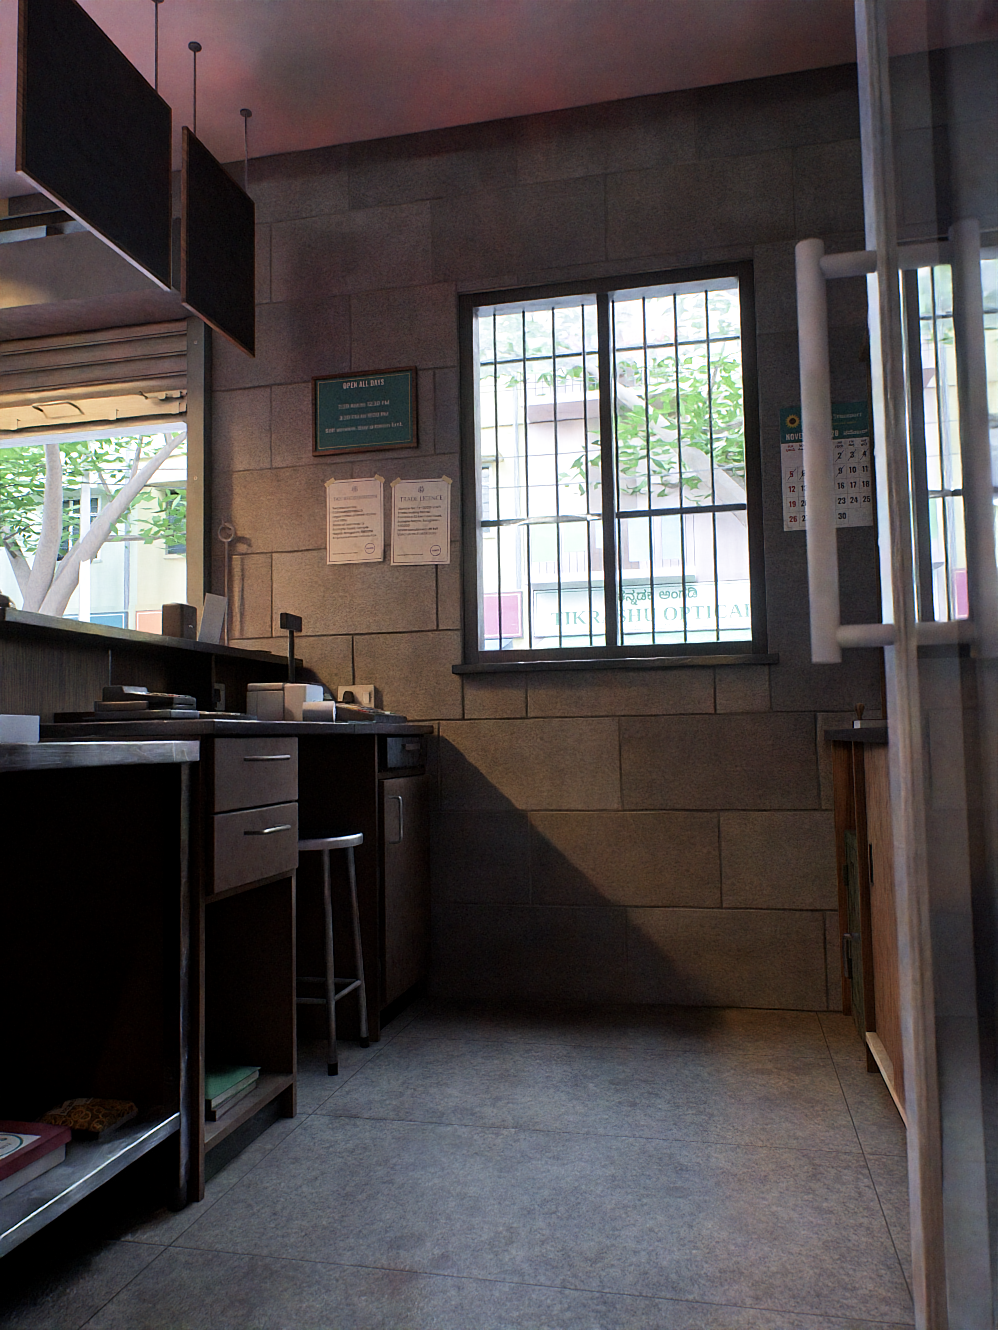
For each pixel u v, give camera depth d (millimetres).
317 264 3567
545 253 3378
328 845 2595
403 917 3005
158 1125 1758
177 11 2913
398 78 3227
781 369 3178
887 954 2255
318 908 2872
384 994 2835
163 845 1911
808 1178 1903
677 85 3287
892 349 777
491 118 3444
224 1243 1697
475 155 3458
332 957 2577
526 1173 1947
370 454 3474
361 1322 1459
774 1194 1839
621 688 3227
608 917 3189
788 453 3149
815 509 782
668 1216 1763
